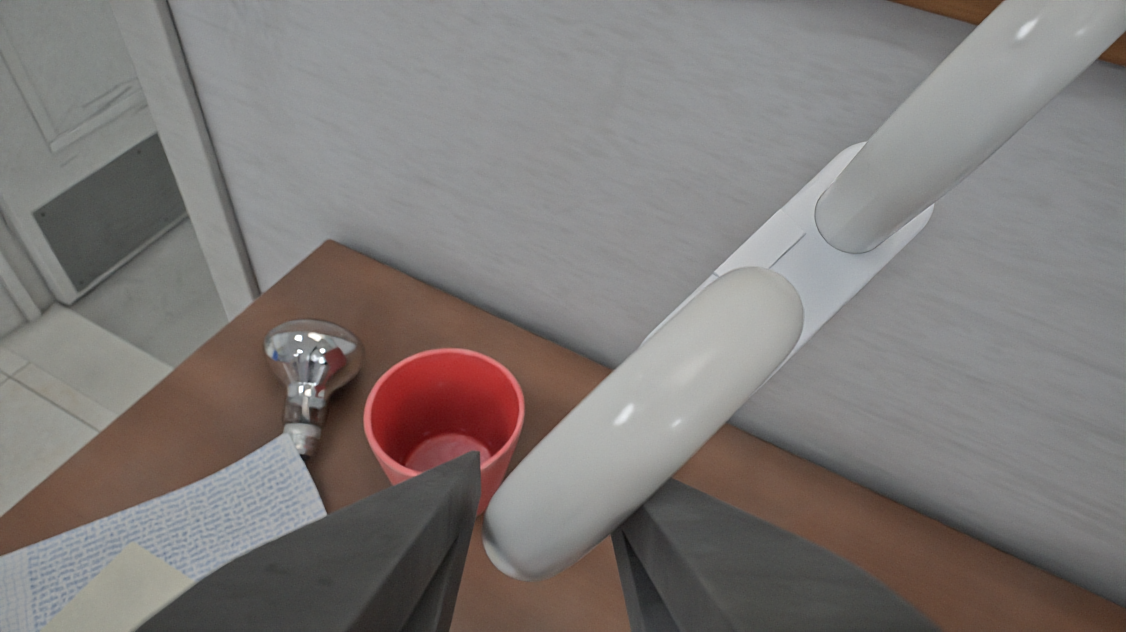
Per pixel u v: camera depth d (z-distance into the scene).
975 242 0.445
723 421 0.109
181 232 2.025
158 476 0.566
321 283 0.711
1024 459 0.530
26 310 1.757
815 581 0.082
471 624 0.510
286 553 0.088
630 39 0.469
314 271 0.721
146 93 0.747
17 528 0.532
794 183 0.478
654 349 0.109
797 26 0.415
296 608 0.075
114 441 0.583
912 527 0.584
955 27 0.378
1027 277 0.444
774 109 0.453
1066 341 0.458
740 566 0.086
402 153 0.641
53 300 1.824
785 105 0.448
